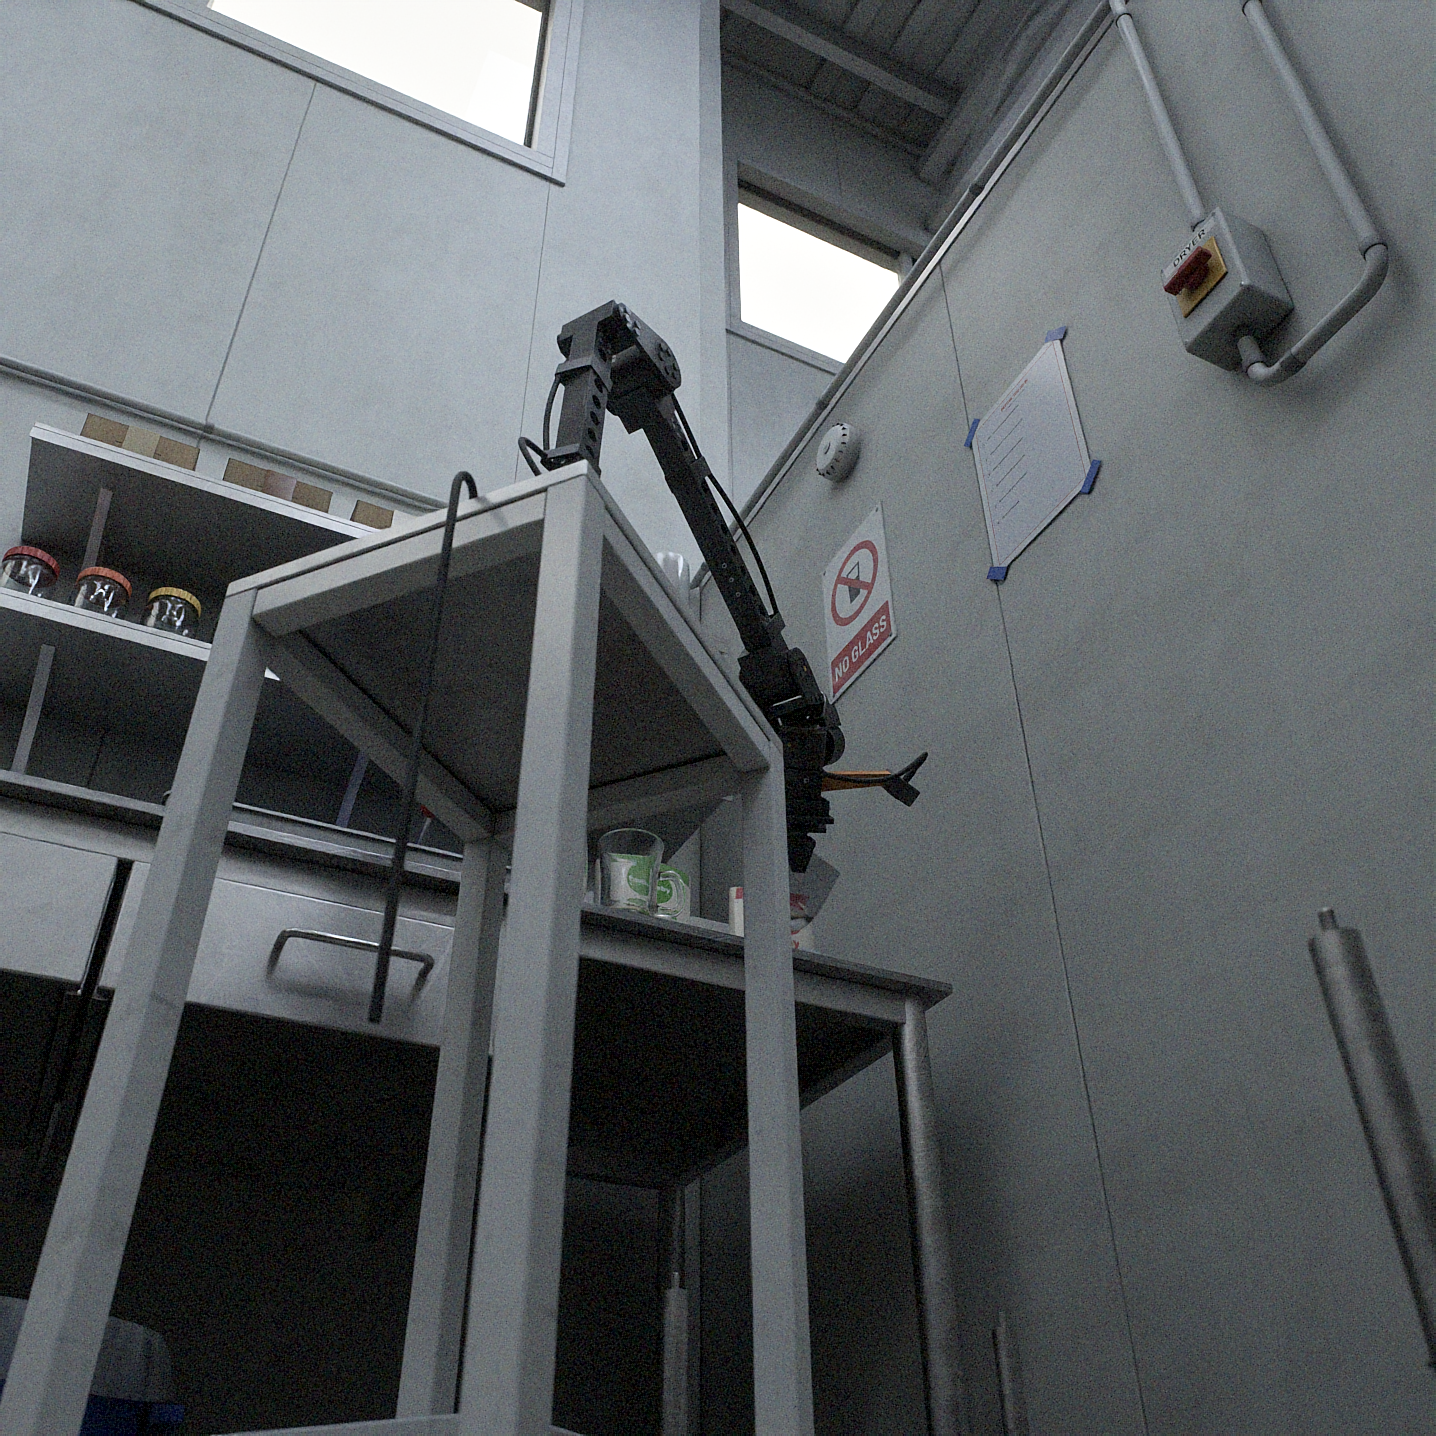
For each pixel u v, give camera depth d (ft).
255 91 10.590
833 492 8.072
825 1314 5.822
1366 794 3.944
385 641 3.487
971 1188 5.136
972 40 20.255
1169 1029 4.415
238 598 3.317
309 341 9.359
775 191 19.201
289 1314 5.993
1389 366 4.300
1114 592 5.300
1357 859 3.913
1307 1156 3.802
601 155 12.381
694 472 5.067
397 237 10.408
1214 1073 4.191
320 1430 2.238
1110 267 5.944
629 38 13.840
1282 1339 3.720
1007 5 19.953
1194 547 4.934
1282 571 4.494
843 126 20.967
